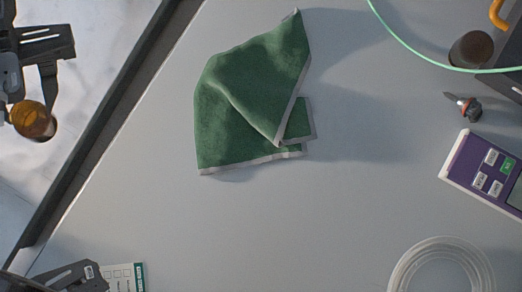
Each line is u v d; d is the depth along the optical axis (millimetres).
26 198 1238
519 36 1059
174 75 1144
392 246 1122
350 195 1128
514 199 1094
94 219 1124
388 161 1133
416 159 1133
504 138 1136
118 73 1260
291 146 1126
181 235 1123
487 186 1096
